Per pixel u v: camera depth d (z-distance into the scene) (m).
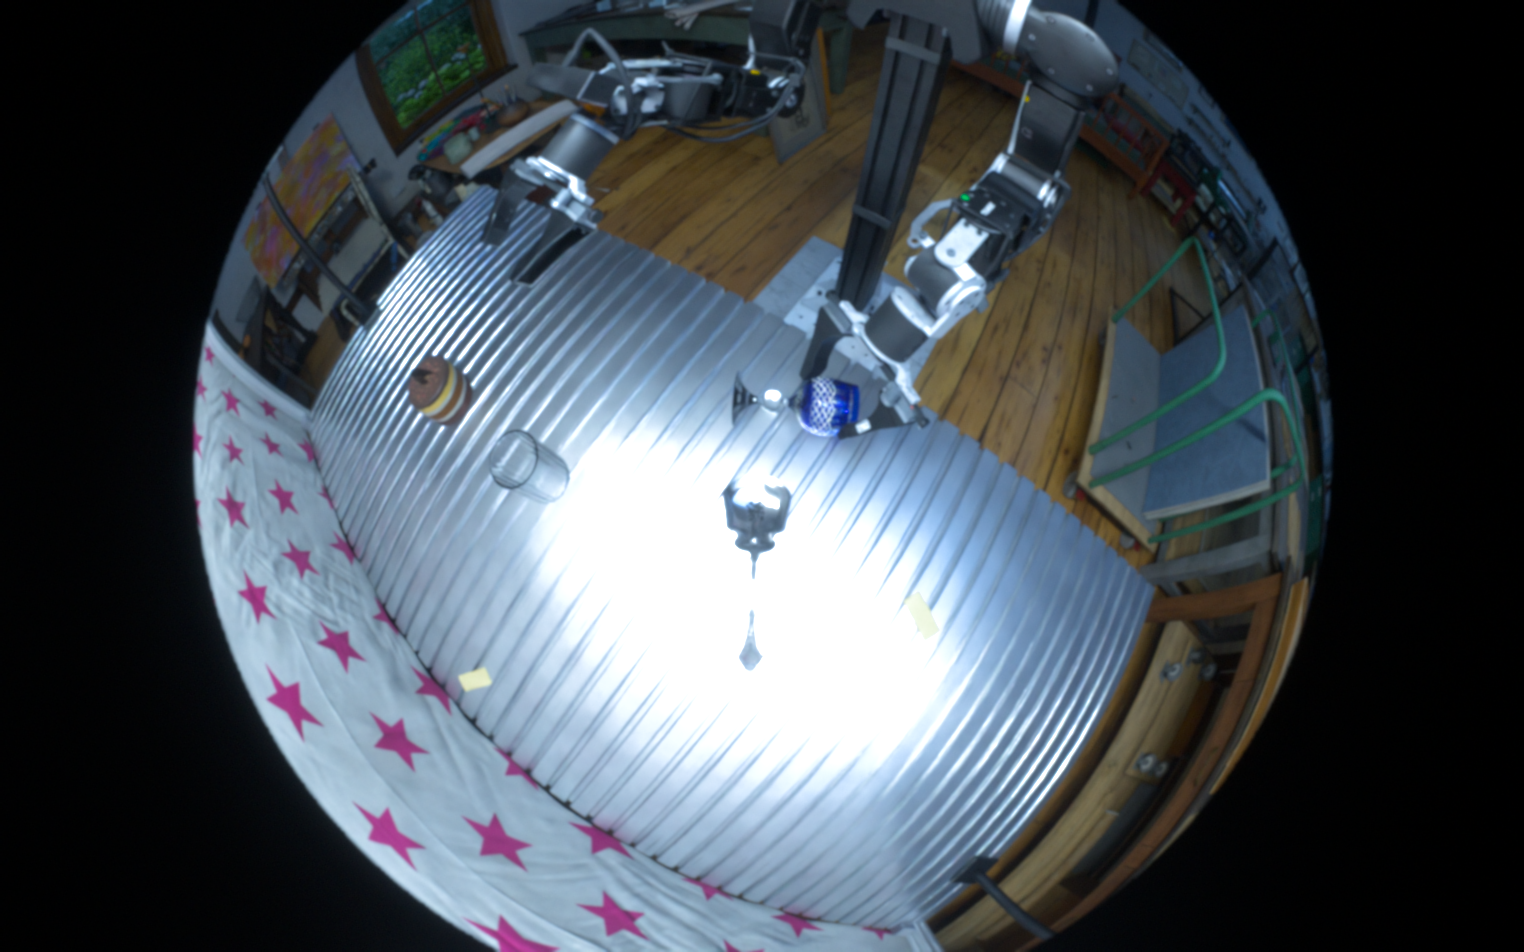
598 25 1.295
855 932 0.262
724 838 0.359
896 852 0.343
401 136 1.371
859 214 0.555
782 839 0.360
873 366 0.809
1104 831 0.519
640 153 1.727
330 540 0.407
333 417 0.526
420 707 0.325
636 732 0.406
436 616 0.436
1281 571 0.329
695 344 0.555
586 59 1.853
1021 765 0.377
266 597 0.164
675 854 0.346
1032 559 0.470
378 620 0.396
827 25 1.326
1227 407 0.706
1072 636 0.439
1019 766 0.377
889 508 0.503
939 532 0.494
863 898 0.311
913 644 0.442
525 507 0.487
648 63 0.250
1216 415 0.762
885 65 0.312
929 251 0.329
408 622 0.427
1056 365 1.375
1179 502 0.839
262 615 0.136
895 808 0.377
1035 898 0.443
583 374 0.542
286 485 0.342
